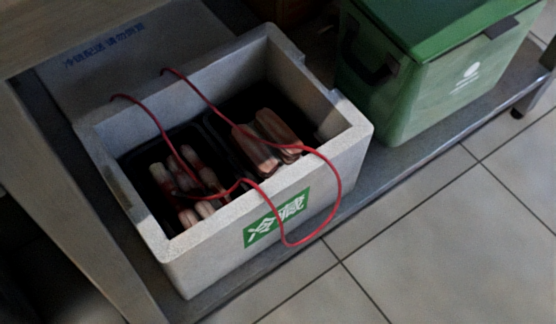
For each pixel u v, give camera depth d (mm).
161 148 886
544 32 1395
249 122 946
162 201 870
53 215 422
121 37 1065
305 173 751
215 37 1070
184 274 751
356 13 843
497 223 1125
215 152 867
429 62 779
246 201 728
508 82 1081
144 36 1069
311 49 1115
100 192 944
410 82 822
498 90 1070
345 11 868
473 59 874
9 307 761
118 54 1045
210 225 710
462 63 859
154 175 868
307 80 839
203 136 881
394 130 943
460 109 1045
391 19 800
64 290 1040
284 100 920
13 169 358
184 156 886
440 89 892
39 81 1062
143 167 889
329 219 853
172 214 859
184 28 1081
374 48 850
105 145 832
